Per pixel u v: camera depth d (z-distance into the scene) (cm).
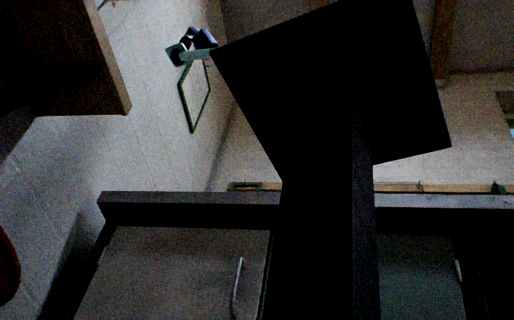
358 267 50.3
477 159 206.2
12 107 83.2
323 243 52.7
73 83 86.9
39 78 90.2
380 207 101.1
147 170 153.6
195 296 94.3
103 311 94.8
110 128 130.3
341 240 51.9
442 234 98.9
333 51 76.0
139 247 106.3
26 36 86.4
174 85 177.3
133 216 116.2
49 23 83.8
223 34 245.7
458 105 237.0
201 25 209.7
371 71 77.3
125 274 101.1
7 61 91.1
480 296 86.5
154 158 159.0
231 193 110.5
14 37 87.0
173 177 175.8
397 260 94.0
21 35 86.5
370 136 78.1
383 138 85.9
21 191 95.1
